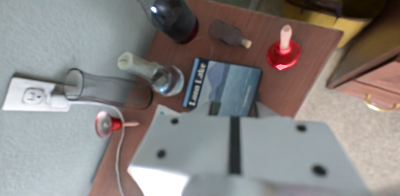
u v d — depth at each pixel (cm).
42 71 36.0
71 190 57.4
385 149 85.1
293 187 8.0
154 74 42.1
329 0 58.6
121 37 46.9
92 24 39.6
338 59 94.6
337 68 94.6
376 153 86.3
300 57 34.9
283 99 35.7
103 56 45.2
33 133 40.1
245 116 37.3
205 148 10.2
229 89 39.1
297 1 93.0
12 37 30.5
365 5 73.8
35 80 35.5
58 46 36.3
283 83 35.9
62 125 44.7
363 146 88.4
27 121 38.0
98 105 50.8
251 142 10.2
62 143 47.0
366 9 75.1
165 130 11.8
